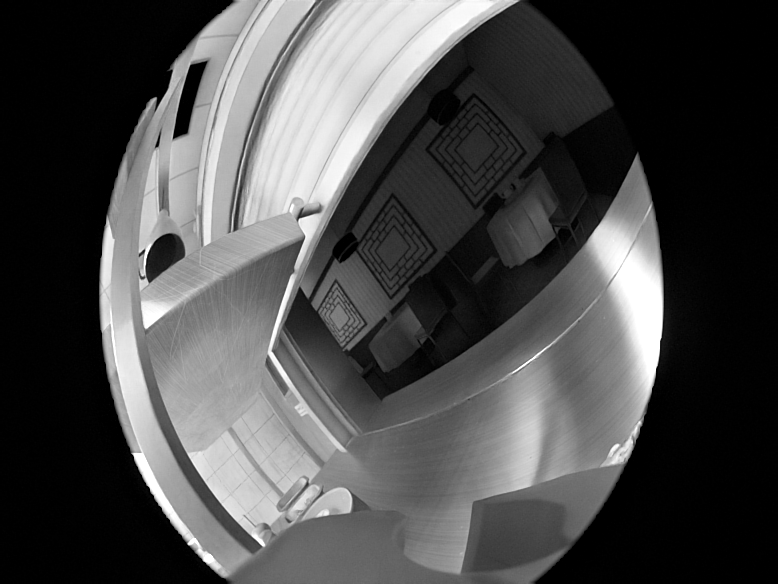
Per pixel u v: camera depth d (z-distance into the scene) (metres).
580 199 0.812
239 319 0.154
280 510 0.344
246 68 0.194
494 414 0.292
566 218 0.920
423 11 0.110
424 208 3.814
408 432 0.483
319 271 5.521
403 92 0.194
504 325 0.478
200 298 0.087
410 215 3.978
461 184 3.273
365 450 0.562
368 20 0.158
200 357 0.119
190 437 0.172
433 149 3.280
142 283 0.727
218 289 0.102
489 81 2.070
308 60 0.251
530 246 1.589
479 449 0.256
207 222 0.507
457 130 2.904
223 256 0.104
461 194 3.352
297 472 1.292
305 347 0.729
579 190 0.782
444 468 0.282
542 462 0.130
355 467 0.505
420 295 2.438
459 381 0.480
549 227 1.365
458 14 0.084
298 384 0.697
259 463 1.119
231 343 0.166
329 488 0.472
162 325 0.056
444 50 0.142
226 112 0.267
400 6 0.119
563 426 0.136
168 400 0.081
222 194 0.449
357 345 6.059
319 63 0.239
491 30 0.689
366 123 0.224
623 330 0.085
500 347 0.427
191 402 0.134
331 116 0.260
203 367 0.132
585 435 0.087
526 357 0.313
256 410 1.358
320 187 0.297
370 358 5.966
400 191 3.932
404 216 4.069
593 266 0.220
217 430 0.337
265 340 0.257
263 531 0.212
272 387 1.321
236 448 1.046
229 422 0.413
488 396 0.345
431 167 3.447
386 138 2.992
